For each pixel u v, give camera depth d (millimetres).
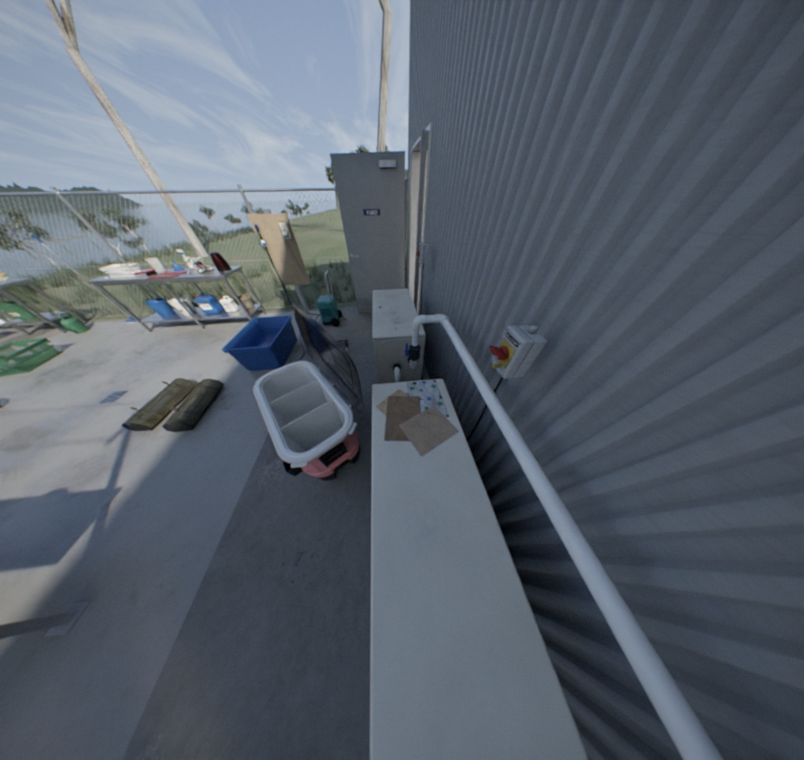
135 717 843
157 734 816
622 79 377
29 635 1008
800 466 252
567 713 379
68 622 1033
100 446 1790
